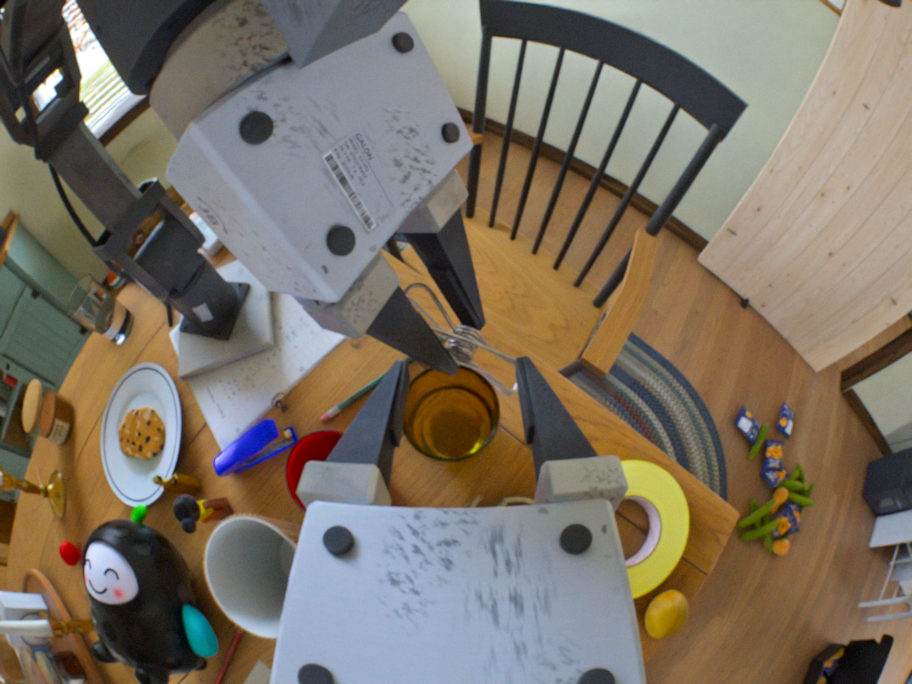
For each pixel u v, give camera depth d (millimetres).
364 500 76
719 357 1193
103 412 340
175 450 313
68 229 909
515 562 55
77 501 275
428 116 75
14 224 487
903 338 654
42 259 747
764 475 972
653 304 1284
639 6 700
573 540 55
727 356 1194
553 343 712
